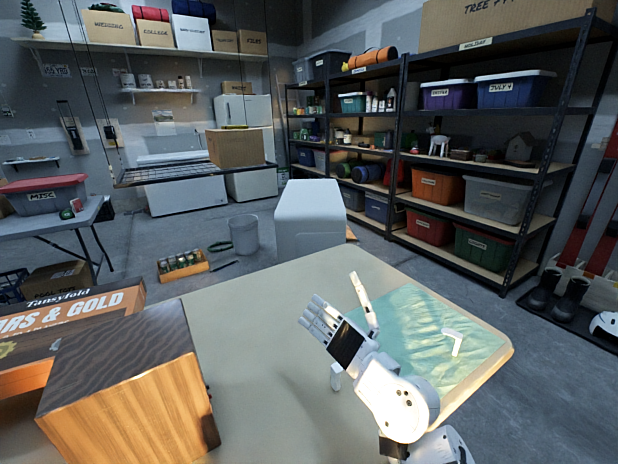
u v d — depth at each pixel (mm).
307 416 552
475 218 2075
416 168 2485
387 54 2493
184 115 4145
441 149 2230
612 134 1672
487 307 1891
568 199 1963
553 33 1558
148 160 3501
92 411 348
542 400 1263
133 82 3562
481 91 1887
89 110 3541
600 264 1820
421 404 356
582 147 1802
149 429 406
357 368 470
